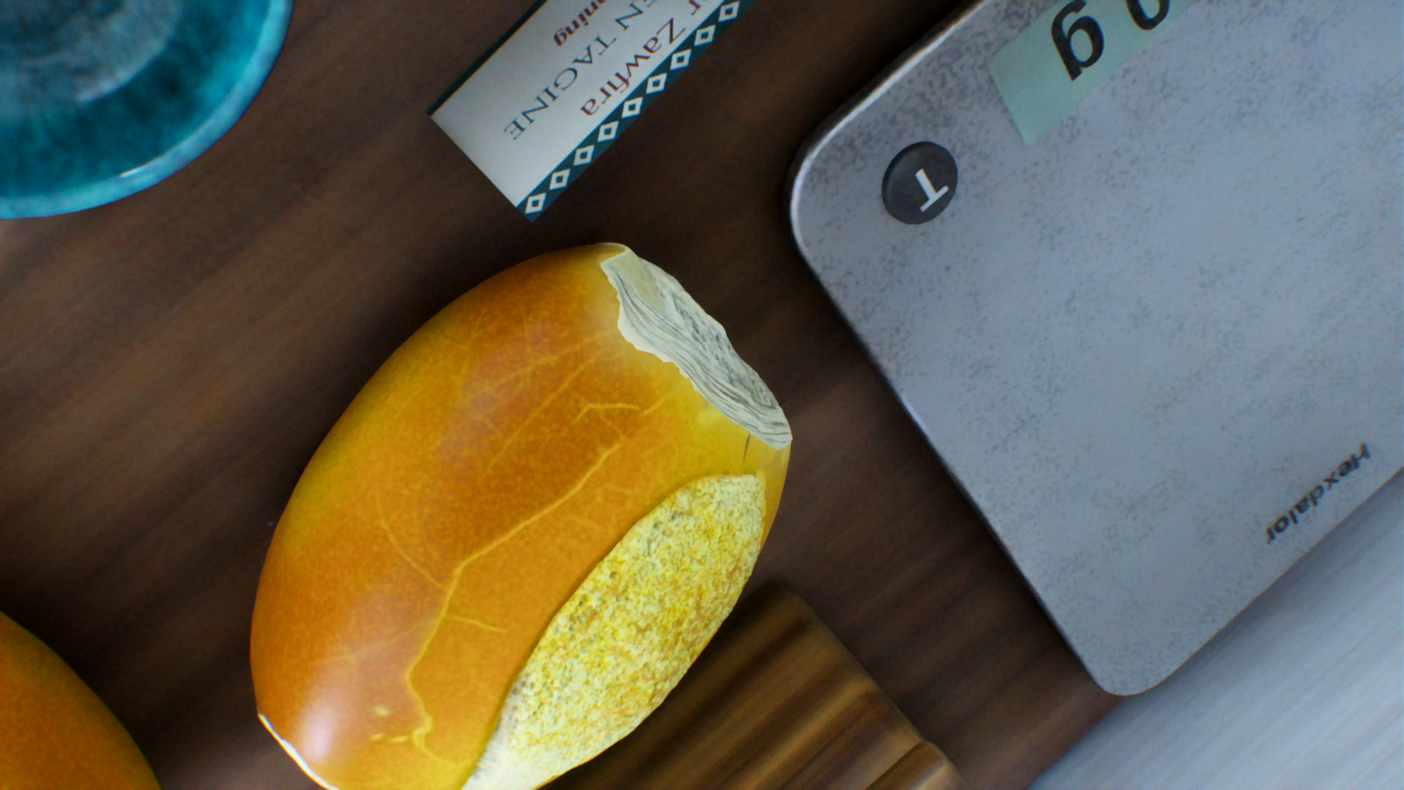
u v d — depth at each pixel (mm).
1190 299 339
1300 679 409
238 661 292
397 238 266
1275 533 395
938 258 301
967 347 316
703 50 228
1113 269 324
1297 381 370
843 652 319
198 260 252
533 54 250
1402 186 354
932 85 281
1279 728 403
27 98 214
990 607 385
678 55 230
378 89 253
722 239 297
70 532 264
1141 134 310
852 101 278
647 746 328
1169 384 349
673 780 316
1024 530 350
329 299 266
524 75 248
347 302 268
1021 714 411
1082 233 315
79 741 239
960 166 293
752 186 295
